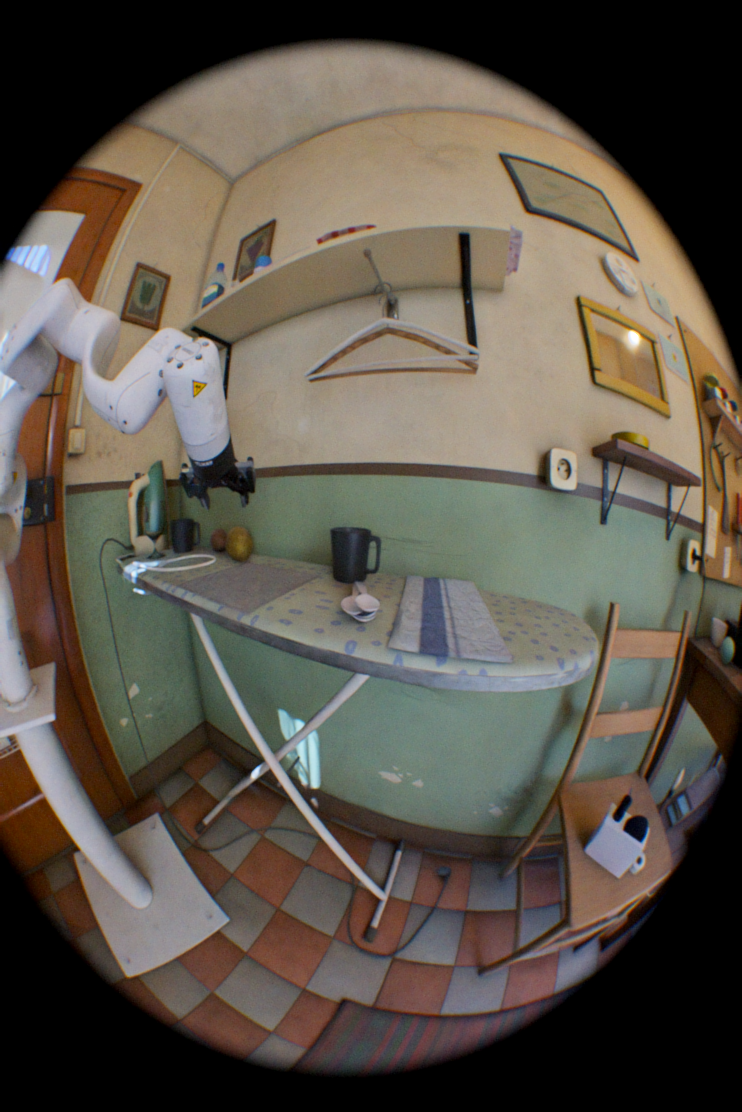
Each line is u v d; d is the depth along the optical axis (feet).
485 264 1.195
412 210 1.497
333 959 1.104
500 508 1.726
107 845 0.916
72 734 1.532
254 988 0.631
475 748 2.001
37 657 1.249
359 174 1.551
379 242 1.231
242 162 1.787
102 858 0.784
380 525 2.118
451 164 1.133
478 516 1.803
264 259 1.930
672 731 0.767
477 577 1.860
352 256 1.386
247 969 0.823
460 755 2.067
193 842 2.058
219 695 3.374
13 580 1.004
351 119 1.190
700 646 0.621
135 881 1.013
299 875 2.025
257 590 1.483
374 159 1.422
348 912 1.631
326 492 2.268
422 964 0.963
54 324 0.416
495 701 1.891
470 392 1.689
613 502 1.297
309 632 1.089
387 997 0.656
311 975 0.909
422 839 2.326
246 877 1.861
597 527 1.394
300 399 2.253
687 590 0.881
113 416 0.714
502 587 1.787
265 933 1.280
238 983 0.629
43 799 0.785
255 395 2.450
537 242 1.099
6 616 0.562
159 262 1.869
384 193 1.537
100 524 2.087
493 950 0.844
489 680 0.824
